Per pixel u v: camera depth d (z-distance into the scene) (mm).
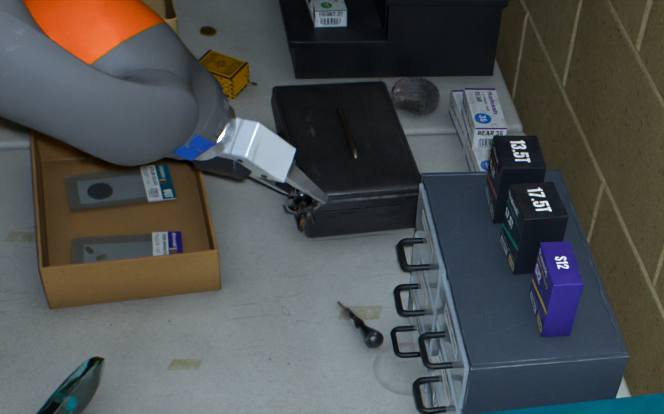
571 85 1727
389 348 1385
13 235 1384
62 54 889
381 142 1519
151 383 1278
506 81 2062
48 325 1303
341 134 1514
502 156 1182
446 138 1684
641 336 1557
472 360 1091
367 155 1495
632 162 1523
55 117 912
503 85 1805
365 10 1737
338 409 1307
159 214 1453
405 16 1681
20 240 1381
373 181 1463
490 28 1744
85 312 1327
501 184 1187
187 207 1472
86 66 905
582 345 1134
